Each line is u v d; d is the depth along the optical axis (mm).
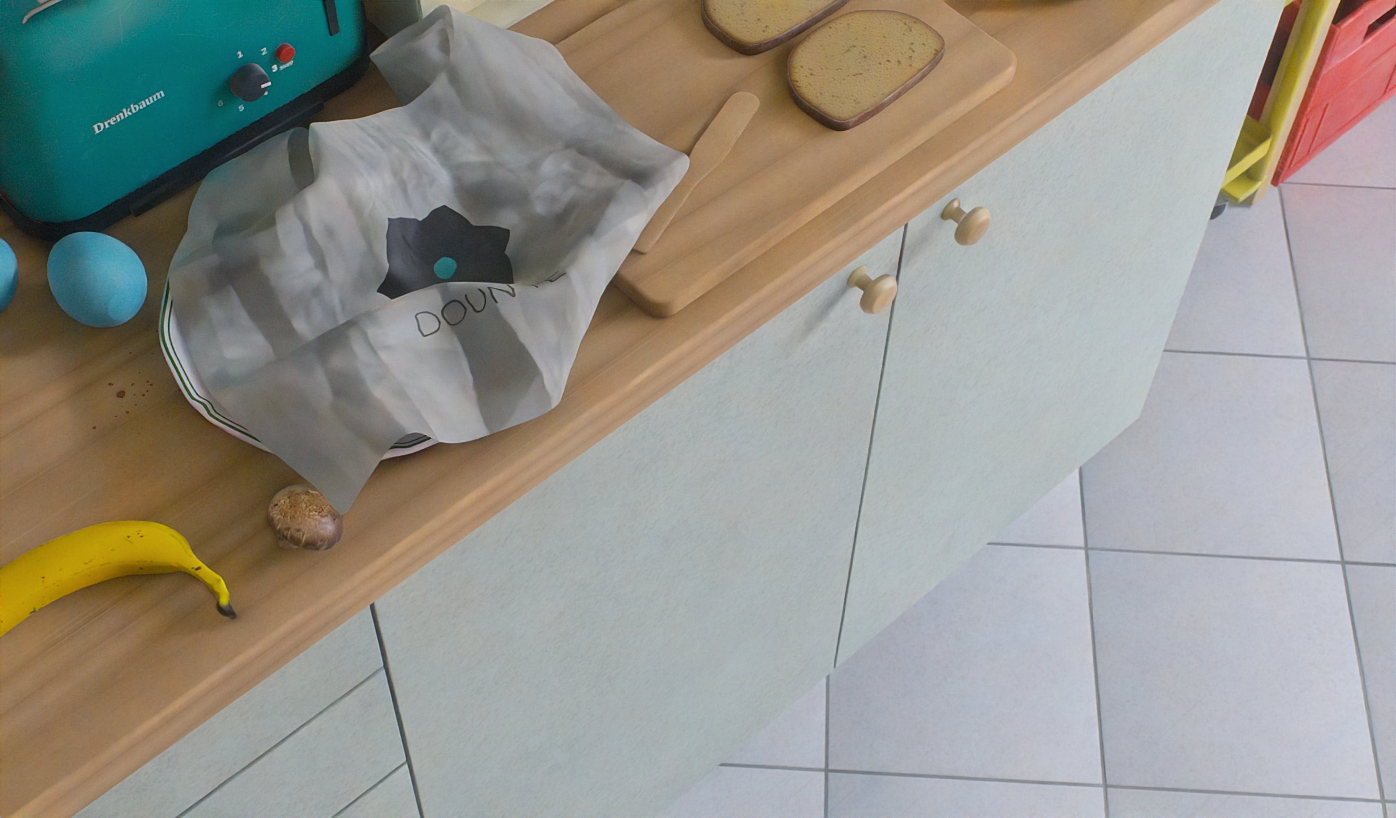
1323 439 2348
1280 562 2243
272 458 1221
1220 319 2454
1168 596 2214
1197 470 2317
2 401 1243
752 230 1315
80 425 1233
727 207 1327
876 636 2177
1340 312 2464
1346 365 2414
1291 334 2441
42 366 1260
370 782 1425
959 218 1483
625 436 1356
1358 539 2263
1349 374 2406
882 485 1781
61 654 1137
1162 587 2221
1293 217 2558
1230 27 1660
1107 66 1466
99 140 1257
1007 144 1429
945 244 1531
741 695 1881
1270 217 2558
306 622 1162
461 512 1209
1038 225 1642
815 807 2054
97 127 1249
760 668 1869
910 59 1400
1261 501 2292
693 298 1297
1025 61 1442
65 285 1237
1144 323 2022
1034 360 1854
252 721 1245
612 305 1298
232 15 1270
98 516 1193
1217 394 2384
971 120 1405
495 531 1311
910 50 1406
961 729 2111
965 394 1781
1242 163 2363
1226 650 2174
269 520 1194
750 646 1810
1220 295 2477
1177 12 1494
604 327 1287
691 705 1800
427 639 1343
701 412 1417
